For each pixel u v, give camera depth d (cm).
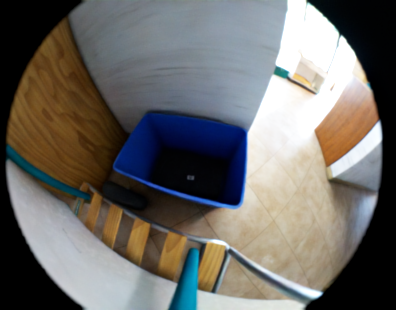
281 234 44.1
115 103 52.4
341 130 40.5
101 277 7.4
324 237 30.4
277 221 49.0
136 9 10.9
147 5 10.4
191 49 24.4
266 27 11.9
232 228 51.0
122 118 64.2
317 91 131.5
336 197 43.3
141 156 55.0
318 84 121.2
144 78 36.5
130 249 28.4
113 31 16.6
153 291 11.5
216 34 18.7
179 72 32.5
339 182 47.6
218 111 43.8
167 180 60.5
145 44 23.5
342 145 40.0
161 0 9.4
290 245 38.4
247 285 29.8
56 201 20.8
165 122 53.7
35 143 13.9
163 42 23.0
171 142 67.7
